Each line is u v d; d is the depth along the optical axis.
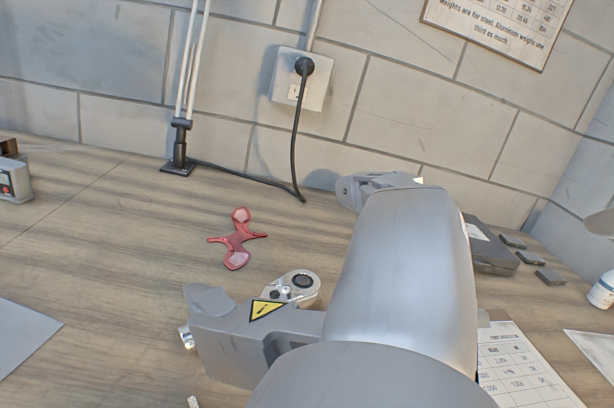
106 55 0.550
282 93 0.570
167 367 0.246
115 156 0.601
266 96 0.622
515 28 0.575
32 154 0.513
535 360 0.353
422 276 0.071
